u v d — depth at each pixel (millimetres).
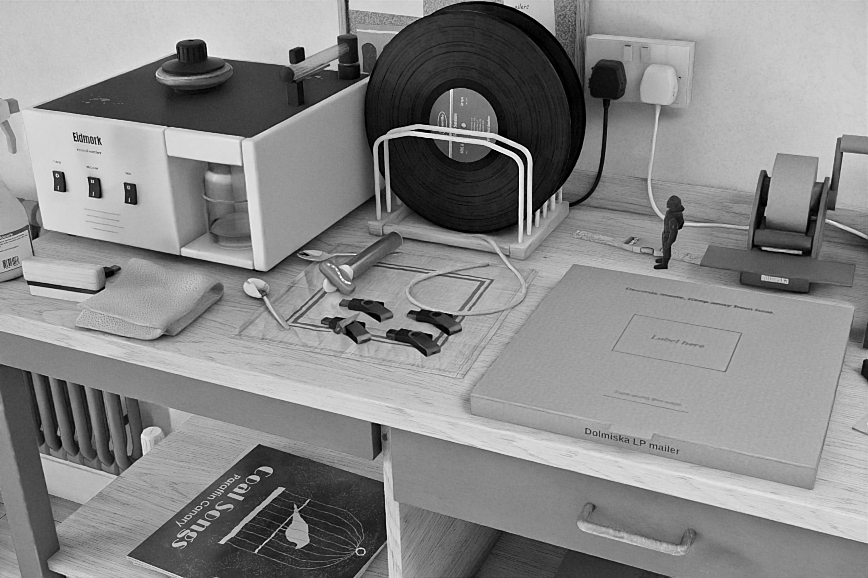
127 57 1922
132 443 2260
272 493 1699
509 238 1511
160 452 1826
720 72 1493
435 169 1517
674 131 1555
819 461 1024
